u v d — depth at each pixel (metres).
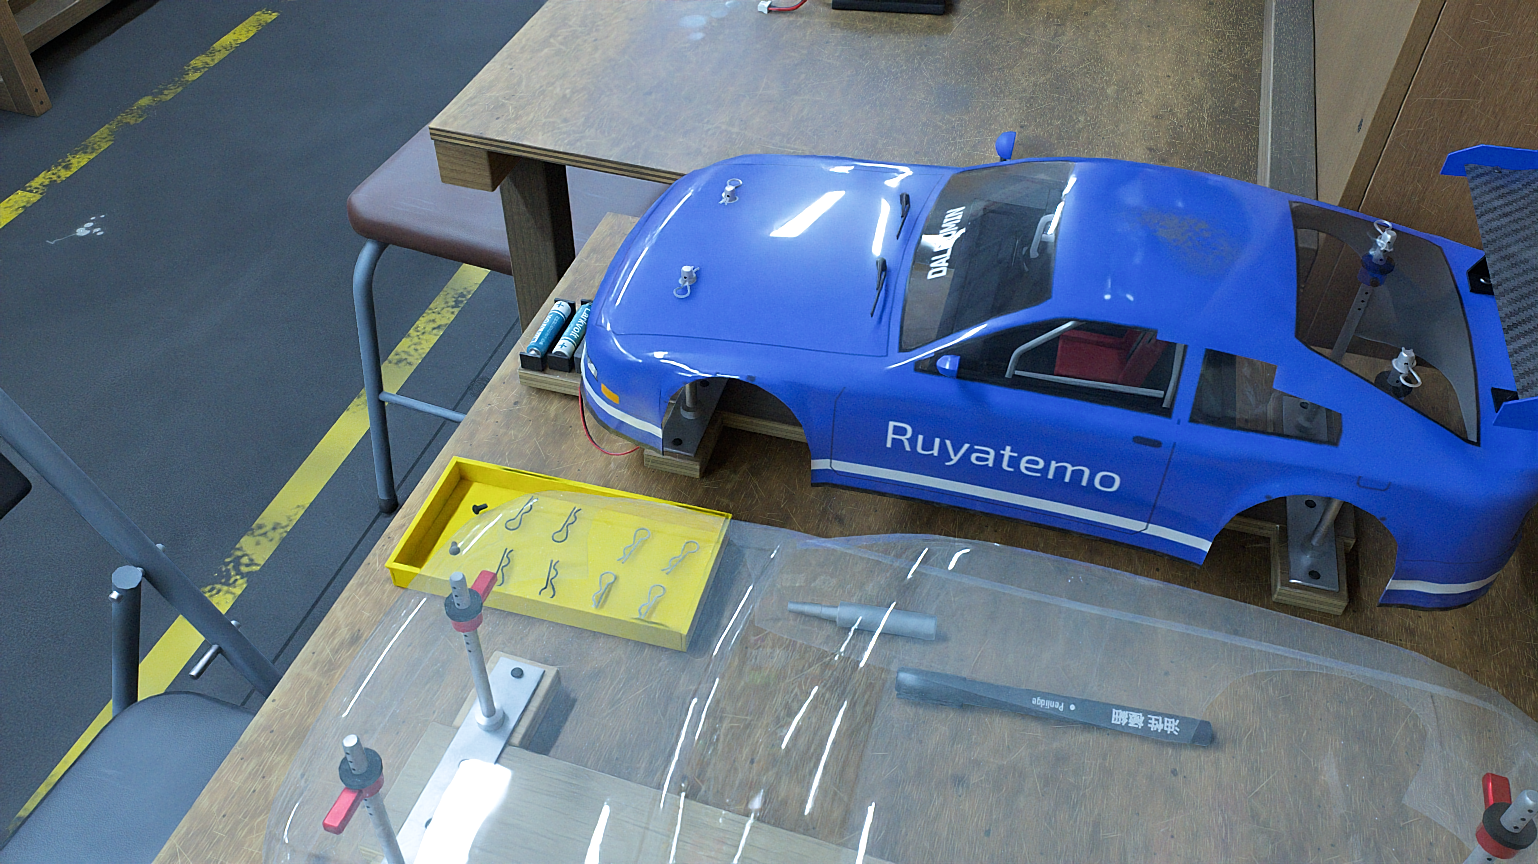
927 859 0.518
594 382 0.623
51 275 2.016
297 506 1.668
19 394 1.815
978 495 0.586
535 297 1.117
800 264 0.621
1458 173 0.615
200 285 2.005
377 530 1.639
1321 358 0.528
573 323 0.719
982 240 0.595
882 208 0.654
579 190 1.420
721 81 0.982
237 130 2.341
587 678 0.579
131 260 2.049
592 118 0.938
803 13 1.068
